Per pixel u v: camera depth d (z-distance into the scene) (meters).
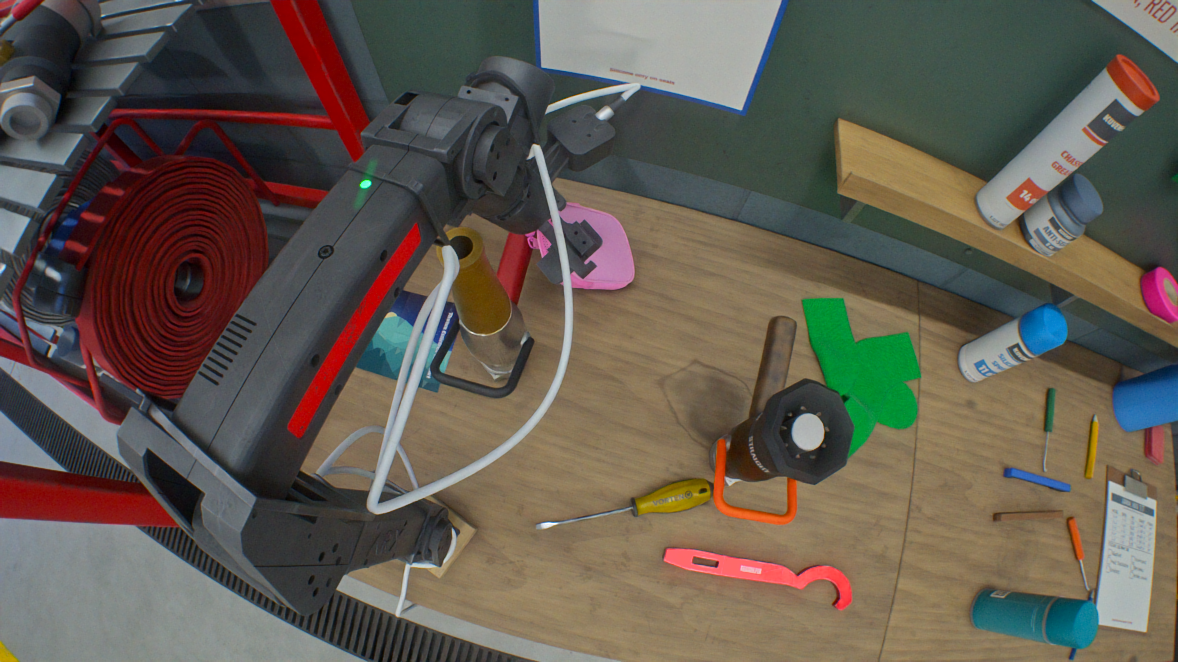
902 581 0.539
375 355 0.645
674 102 0.524
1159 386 0.515
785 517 0.453
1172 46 0.195
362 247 0.210
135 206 0.486
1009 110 0.350
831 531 0.570
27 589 1.133
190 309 0.646
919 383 0.643
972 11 0.283
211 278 0.681
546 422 0.620
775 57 0.422
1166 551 0.506
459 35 0.495
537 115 0.344
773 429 0.385
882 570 0.547
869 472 0.597
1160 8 0.179
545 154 0.396
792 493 0.475
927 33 0.325
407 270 0.249
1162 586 0.482
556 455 0.606
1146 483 0.558
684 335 0.664
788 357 0.520
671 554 0.555
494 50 0.510
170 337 0.608
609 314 0.672
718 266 0.701
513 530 0.572
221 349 0.176
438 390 0.632
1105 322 0.555
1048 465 0.588
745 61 0.406
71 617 1.128
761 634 0.524
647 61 0.440
